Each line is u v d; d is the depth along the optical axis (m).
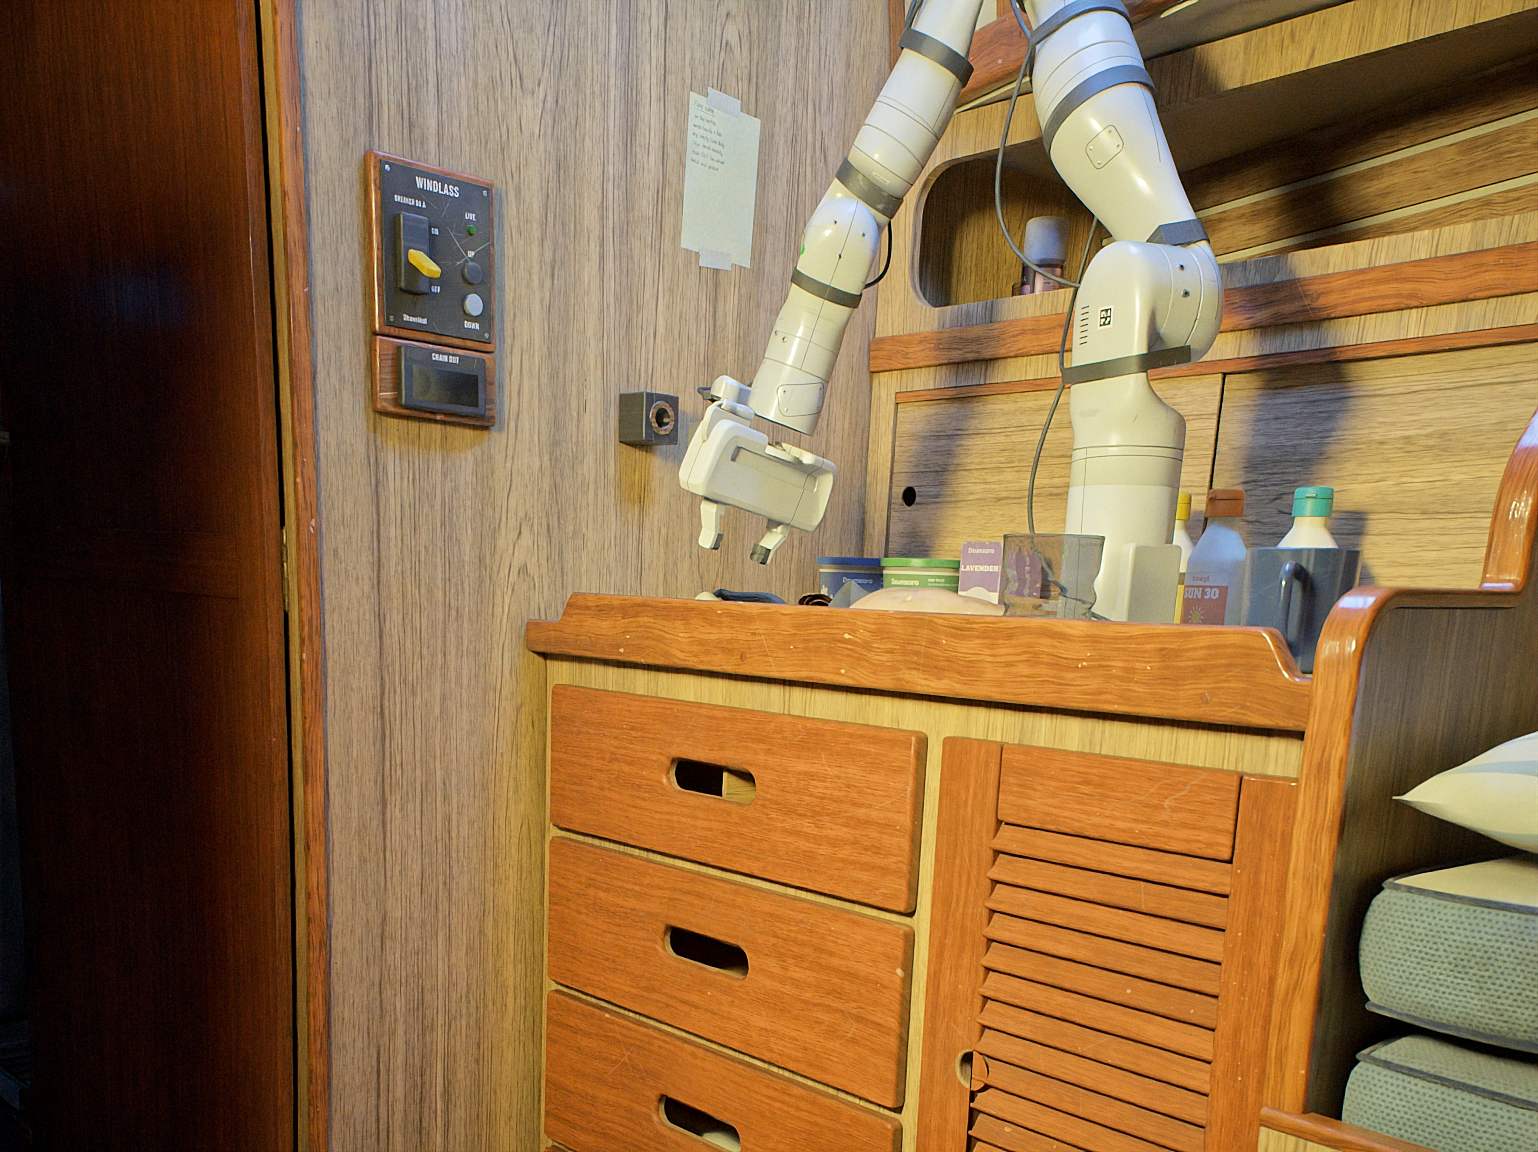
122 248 1.632
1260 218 1.939
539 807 1.709
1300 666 1.135
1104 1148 1.172
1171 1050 1.131
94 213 1.672
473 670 1.621
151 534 1.660
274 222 1.423
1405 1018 0.930
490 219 1.533
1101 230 2.194
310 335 1.438
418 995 1.645
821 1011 1.387
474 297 1.524
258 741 1.529
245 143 1.404
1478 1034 0.896
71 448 1.803
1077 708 1.135
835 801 1.345
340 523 1.494
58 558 1.865
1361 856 0.947
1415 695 0.954
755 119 1.749
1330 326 1.507
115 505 1.731
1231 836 1.066
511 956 1.719
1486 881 0.926
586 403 1.660
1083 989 1.168
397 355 1.486
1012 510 1.806
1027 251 1.835
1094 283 1.288
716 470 1.484
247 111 1.401
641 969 1.582
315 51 1.410
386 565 1.533
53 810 1.991
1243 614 1.164
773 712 1.406
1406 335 1.457
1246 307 1.559
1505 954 0.878
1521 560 1.013
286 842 1.537
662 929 1.556
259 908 1.569
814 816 1.367
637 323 1.688
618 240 1.654
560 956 1.690
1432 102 1.726
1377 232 1.790
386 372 1.485
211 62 1.430
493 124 1.536
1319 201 1.860
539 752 1.696
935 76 1.435
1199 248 1.293
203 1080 1.729
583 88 1.597
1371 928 0.938
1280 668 1.012
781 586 1.900
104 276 1.674
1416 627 0.938
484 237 1.528
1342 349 1.501
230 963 1.645
